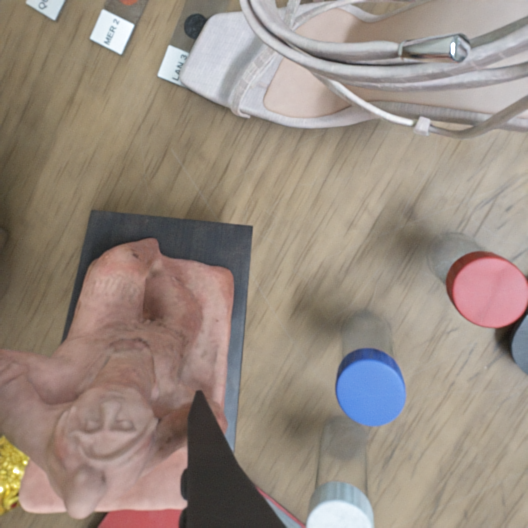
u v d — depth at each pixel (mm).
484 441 235
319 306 248
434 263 235
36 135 274
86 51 265
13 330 284
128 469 90
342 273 244
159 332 136
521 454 232
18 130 276
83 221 271
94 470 85
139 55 259
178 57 253
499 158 227
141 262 142
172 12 254
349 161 240
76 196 271
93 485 82
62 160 271
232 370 164
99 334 126
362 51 79
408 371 241
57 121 271
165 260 167
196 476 75
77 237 272
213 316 158
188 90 255
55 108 270
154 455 103
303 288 249
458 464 238
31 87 273
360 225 241
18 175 277
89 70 265
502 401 233
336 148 241
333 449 250
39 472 121
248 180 251
